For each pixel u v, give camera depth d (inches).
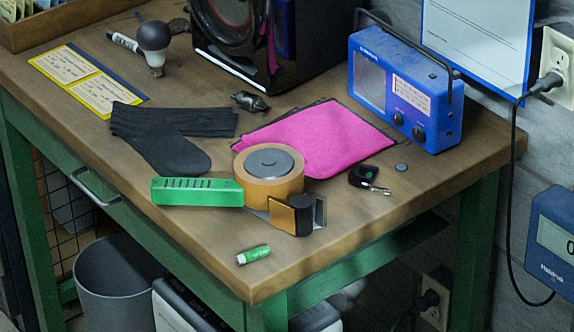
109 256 105.12
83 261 103.00
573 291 72.57
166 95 80.00
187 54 84.02
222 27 80.05
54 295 104.18
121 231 113.33
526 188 78.47
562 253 71.95
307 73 80.36
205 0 79.28
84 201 115.57
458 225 80.72
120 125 76.32
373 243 77.71
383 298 98.56
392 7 82.21
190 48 84.64
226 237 68.33
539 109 74.37
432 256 90.36
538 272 74.61
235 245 67.76
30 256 100.70
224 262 66.65
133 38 85.97
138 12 88.48
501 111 77.47
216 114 77.71
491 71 72.89
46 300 103.84
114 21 87.99
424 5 75.47
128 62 83.42
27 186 96.59
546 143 75.09
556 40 68.18
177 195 69.43
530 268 75.10
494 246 83.85
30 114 86.63
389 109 75.69
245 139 75.11
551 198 72.14
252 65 80.54
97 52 84.61
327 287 75.75
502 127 76.08
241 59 81.19
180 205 70.73
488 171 74.58
